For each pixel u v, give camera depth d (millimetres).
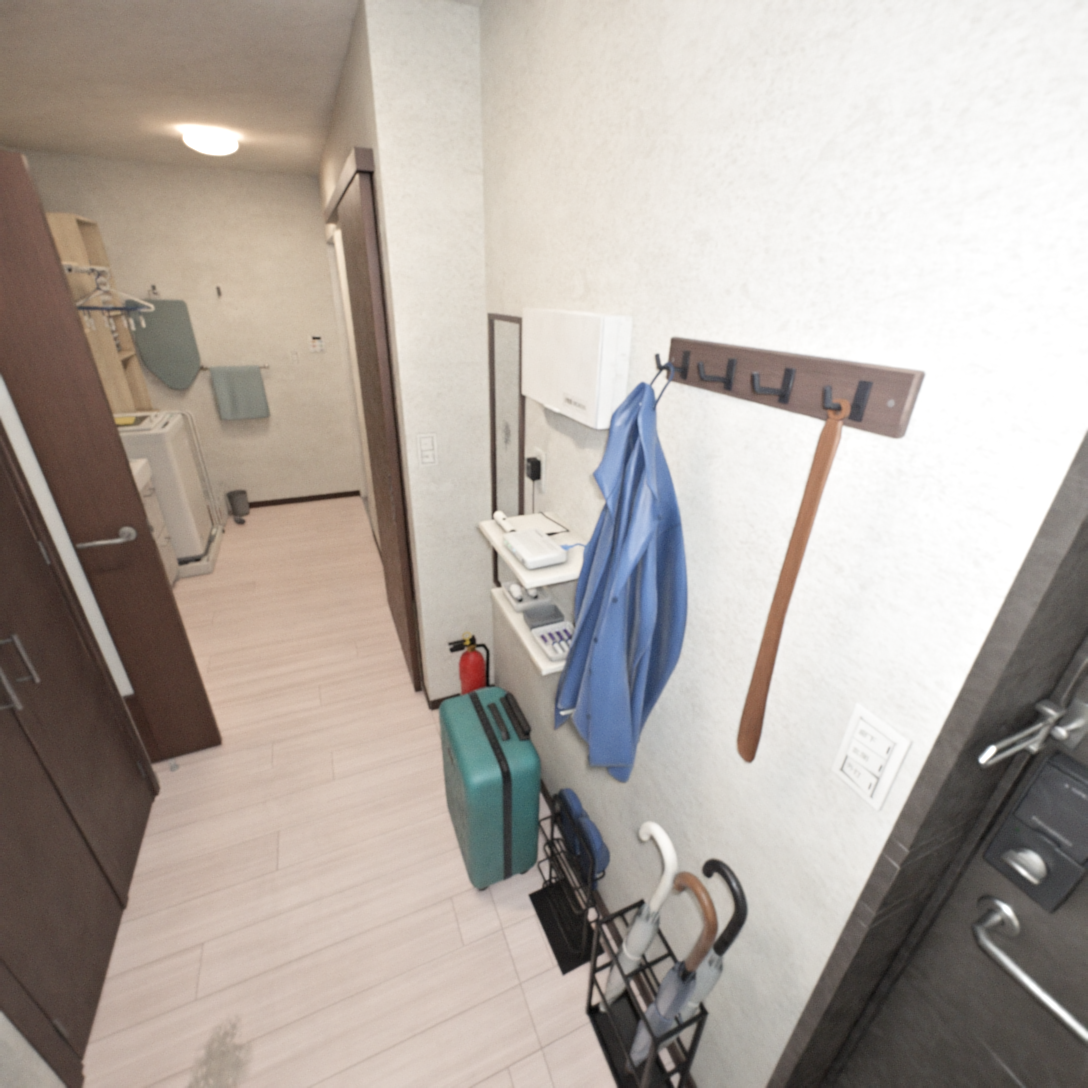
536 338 1232
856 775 672
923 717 588
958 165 479
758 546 778
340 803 1923
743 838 918
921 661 581
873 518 606
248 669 2578
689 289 829
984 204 466
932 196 502
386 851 1764
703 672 950
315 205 3744
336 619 2980
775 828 839
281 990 1411
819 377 625
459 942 1524
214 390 3968
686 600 933
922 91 496
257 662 2627
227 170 3484
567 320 1076
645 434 833
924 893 733
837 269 600
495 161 1466
